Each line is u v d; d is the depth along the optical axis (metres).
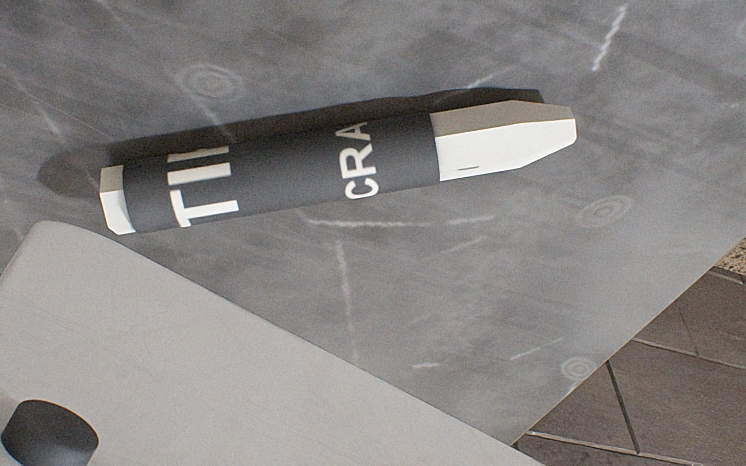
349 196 0.213
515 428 0.325
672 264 0.271
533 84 0.217
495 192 0.241
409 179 0.210
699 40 0.214
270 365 0.079
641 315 0.287
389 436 0.079
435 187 0.237
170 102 0.208
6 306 0.061
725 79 0.223
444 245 0.253
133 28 0.193
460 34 0.205
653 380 1.402
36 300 0.064
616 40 0.211
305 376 0.081
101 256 0.080
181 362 0.069
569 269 0.267
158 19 0.193
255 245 0.244
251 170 0.208
